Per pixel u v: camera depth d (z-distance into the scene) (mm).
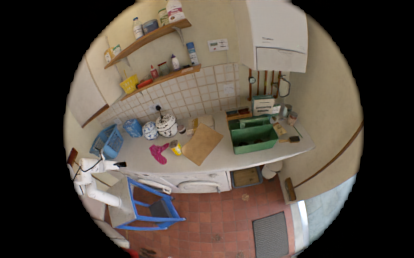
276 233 697
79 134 565
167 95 859
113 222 317
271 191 1143
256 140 686
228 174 746
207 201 1231
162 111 981
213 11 384
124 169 718
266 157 613
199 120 919
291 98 808
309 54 382
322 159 467
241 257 562
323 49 236
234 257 581
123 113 931
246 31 370
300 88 636
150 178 860
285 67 441
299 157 785
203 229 946
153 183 897
